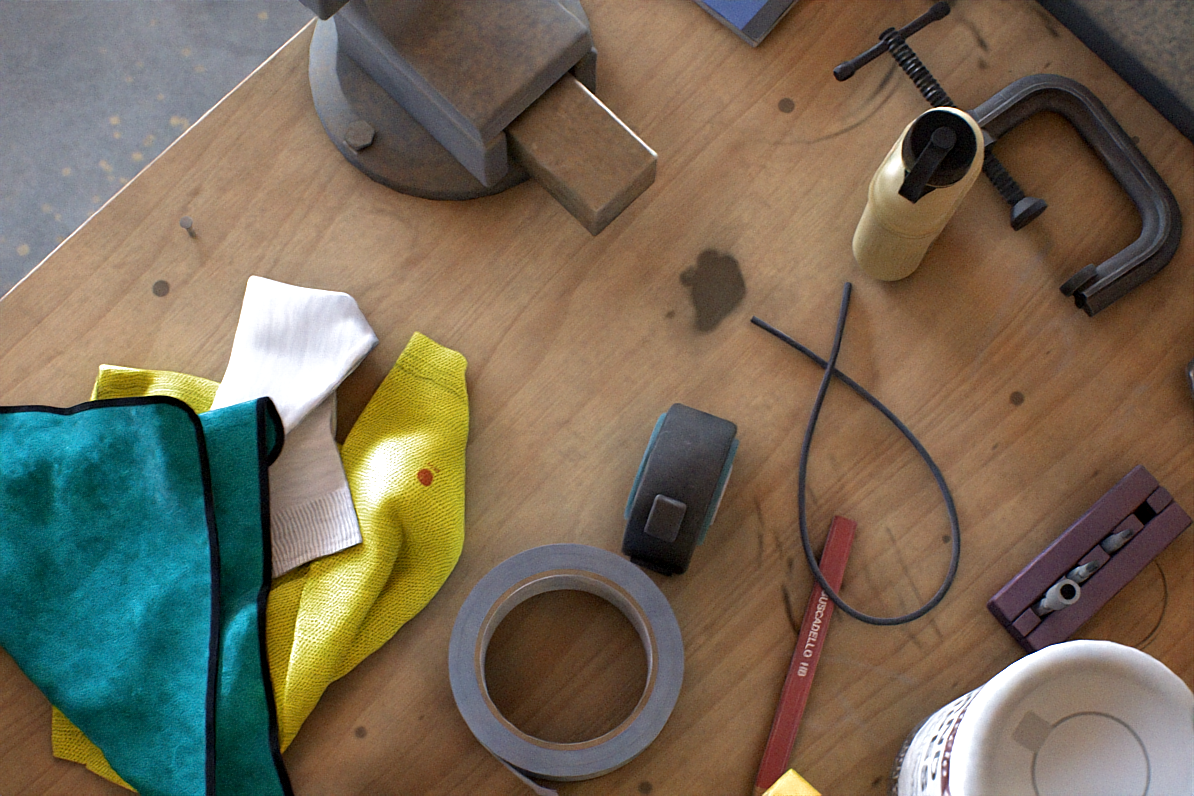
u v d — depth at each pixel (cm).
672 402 103.5
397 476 99.6
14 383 103.4
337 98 105.6
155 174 106.2
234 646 98.2
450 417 101.8
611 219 101.8
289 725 97.6
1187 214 106.3
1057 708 79.2
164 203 105.8
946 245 105.7
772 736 98.9
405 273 105.0
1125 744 78.9
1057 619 99.0
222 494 100.3
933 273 105.3
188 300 104.6
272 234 105.5
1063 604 94.1
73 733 98.9
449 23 98.5
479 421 103.2
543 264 105.2
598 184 99.0
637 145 99.5
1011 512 102.4
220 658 98.3
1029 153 107.0
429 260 105.2
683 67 108.0
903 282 105.2
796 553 101.7
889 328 104.6
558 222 105.8
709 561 101.6
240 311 104.5
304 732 99.3
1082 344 104.5
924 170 92.2
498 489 102.4
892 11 108.9
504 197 106.1
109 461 101.3
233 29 205.2
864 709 99.9
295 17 205.6
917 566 101.6
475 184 104.9
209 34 205.1
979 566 101.7
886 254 100.3
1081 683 79.5
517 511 102.1
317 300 102.6
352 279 104.9
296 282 104.9
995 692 79.2
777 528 102.0
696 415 97.6
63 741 98.7
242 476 100.3
